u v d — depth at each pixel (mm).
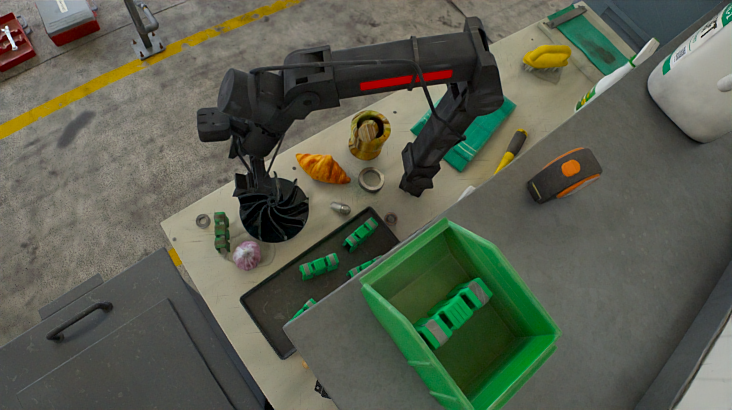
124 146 1731
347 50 474
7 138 1645
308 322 344
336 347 340
